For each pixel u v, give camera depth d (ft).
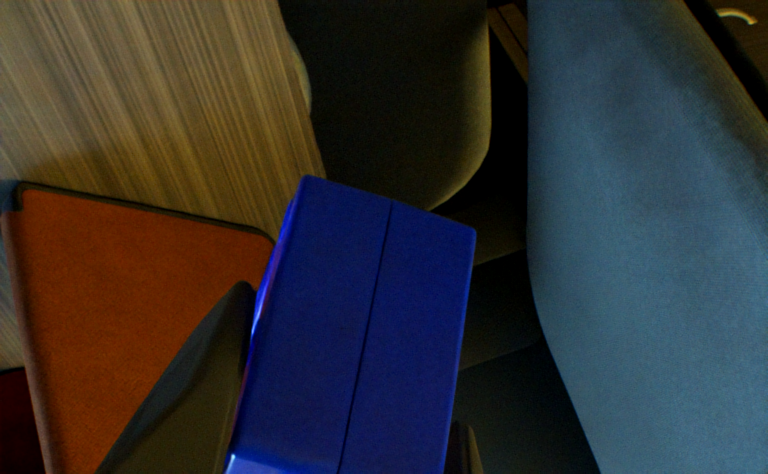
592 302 2.362
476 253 4.444
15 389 1.686
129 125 1.347
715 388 1.752
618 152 1.841
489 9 4.245
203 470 0.434
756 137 1.418
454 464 0.573
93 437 1.215
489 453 5.058
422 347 0.516
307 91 1.698
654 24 1.531
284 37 1.296
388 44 2.516
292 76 1.360
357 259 0.528
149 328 1.359
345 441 0.483
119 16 1.186
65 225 1.366
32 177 1.369
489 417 5.128
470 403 5.170
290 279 0.514
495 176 5.245
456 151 2.967
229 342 0.493
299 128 1.450
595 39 1.737
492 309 5.204
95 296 1.332
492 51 4.335
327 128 2.703
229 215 1.563
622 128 1.775
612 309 2.225
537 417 5.090
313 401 0.488
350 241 0.532
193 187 1.488
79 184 1.410
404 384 0.505
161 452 0.424
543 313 2.856
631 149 1.769
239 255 1.542
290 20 2.348
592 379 2.551
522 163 4.614
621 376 2.311
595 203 2.100
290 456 0.475
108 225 1.414
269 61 1.325
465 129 2.900
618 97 1.737
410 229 0.545
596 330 2.395
